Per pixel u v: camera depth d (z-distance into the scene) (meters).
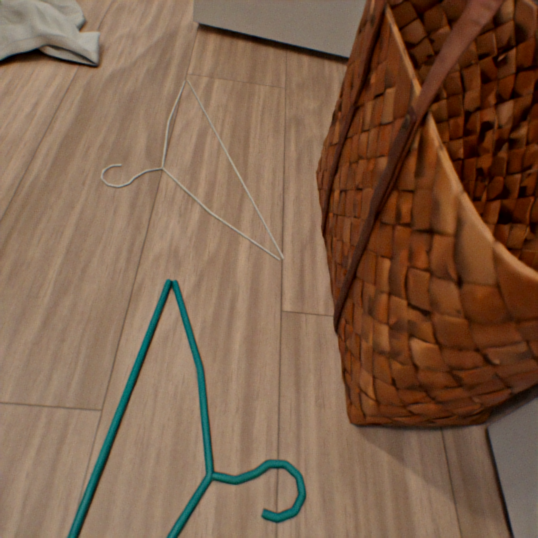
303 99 0.844
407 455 0.489
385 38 0.405
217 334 0.540
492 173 0.549
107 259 0.579
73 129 0.709
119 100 0.766
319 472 0.466
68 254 0.575
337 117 0.566
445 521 0.456
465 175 0.599
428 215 0.314
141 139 0.717
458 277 0.289
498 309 0.276
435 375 0.356
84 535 0.406
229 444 0.469
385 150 0.393
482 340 0.302
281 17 0.879
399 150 0.344
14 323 0.512
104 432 0.458
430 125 0.313
